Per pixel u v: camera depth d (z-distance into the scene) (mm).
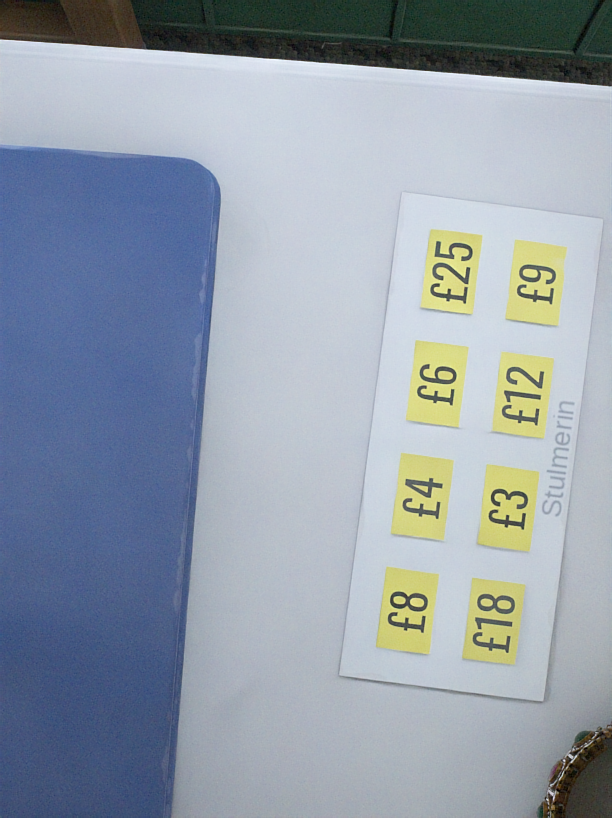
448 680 812
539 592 814
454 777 810
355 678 813
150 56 828
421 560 815
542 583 814
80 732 789
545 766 811
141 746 789
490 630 812
